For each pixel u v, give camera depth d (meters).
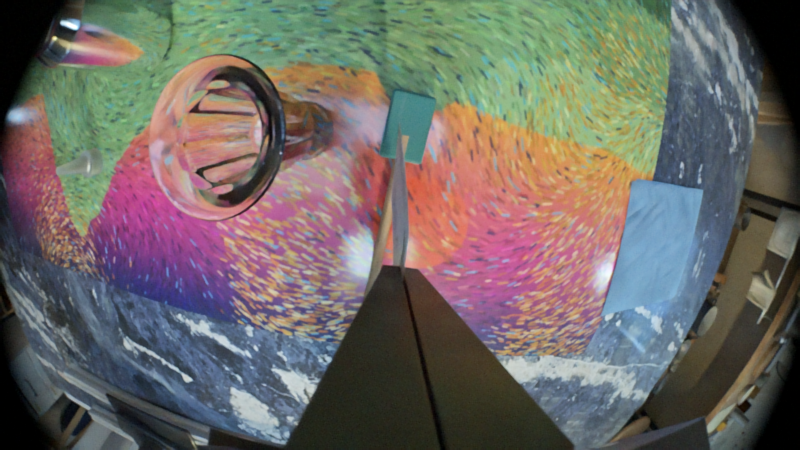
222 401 0.333
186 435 0.318
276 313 0.281
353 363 0.050
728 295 1.079
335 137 0.229
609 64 0.210
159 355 0.303
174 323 0.285
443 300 0.089
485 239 0.266
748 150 0.244
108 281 0.259
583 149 0.241
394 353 0.055
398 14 0.195
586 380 0.358
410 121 0.220
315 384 0.321
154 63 0.174
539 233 0.267
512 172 0.246
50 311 0.274
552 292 0.292
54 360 0.317
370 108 0.222
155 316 0.281
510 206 0.256
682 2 0.175
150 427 0.317
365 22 0.196
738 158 0.249
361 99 0.219
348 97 0.218
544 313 0.300
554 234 0.268
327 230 0.255
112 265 0.252
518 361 0.326
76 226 0.230
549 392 0.356
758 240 0.898
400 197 0.151
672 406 1.284
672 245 0.286
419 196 0.249
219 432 0.059
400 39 0.203
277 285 0.270
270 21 0.188
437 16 0.197
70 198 0.217
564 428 0.403
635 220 0.267
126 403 0.304
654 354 0.363
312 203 0.246
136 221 0.237
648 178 0.253
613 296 0.300
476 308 0.291
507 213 0.259
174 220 0.241
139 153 0.214
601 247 0.277
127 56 0.138
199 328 0.288
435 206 0.253
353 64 0.209
